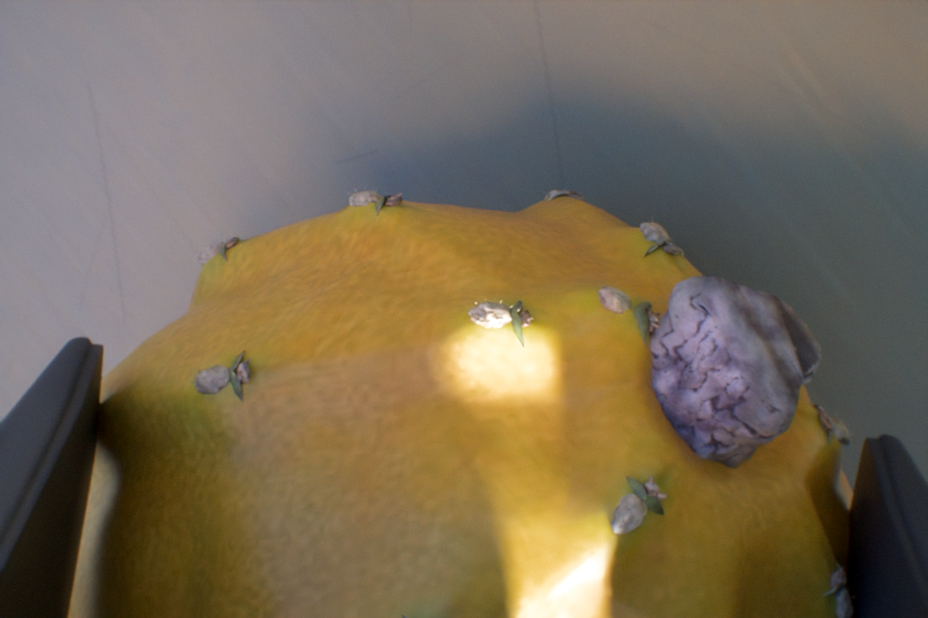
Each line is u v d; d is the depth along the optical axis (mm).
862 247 251
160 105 266
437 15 253
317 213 266
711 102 249
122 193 272
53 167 273
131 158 270
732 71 247
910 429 258
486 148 258
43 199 275
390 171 262
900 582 207
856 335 255
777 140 248
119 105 268
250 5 258
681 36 247
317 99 261
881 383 256
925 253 249
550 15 250
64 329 282
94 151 271
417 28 254
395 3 254
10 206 277
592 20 249
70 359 218
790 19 243
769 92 247
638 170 254
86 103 269
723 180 252
